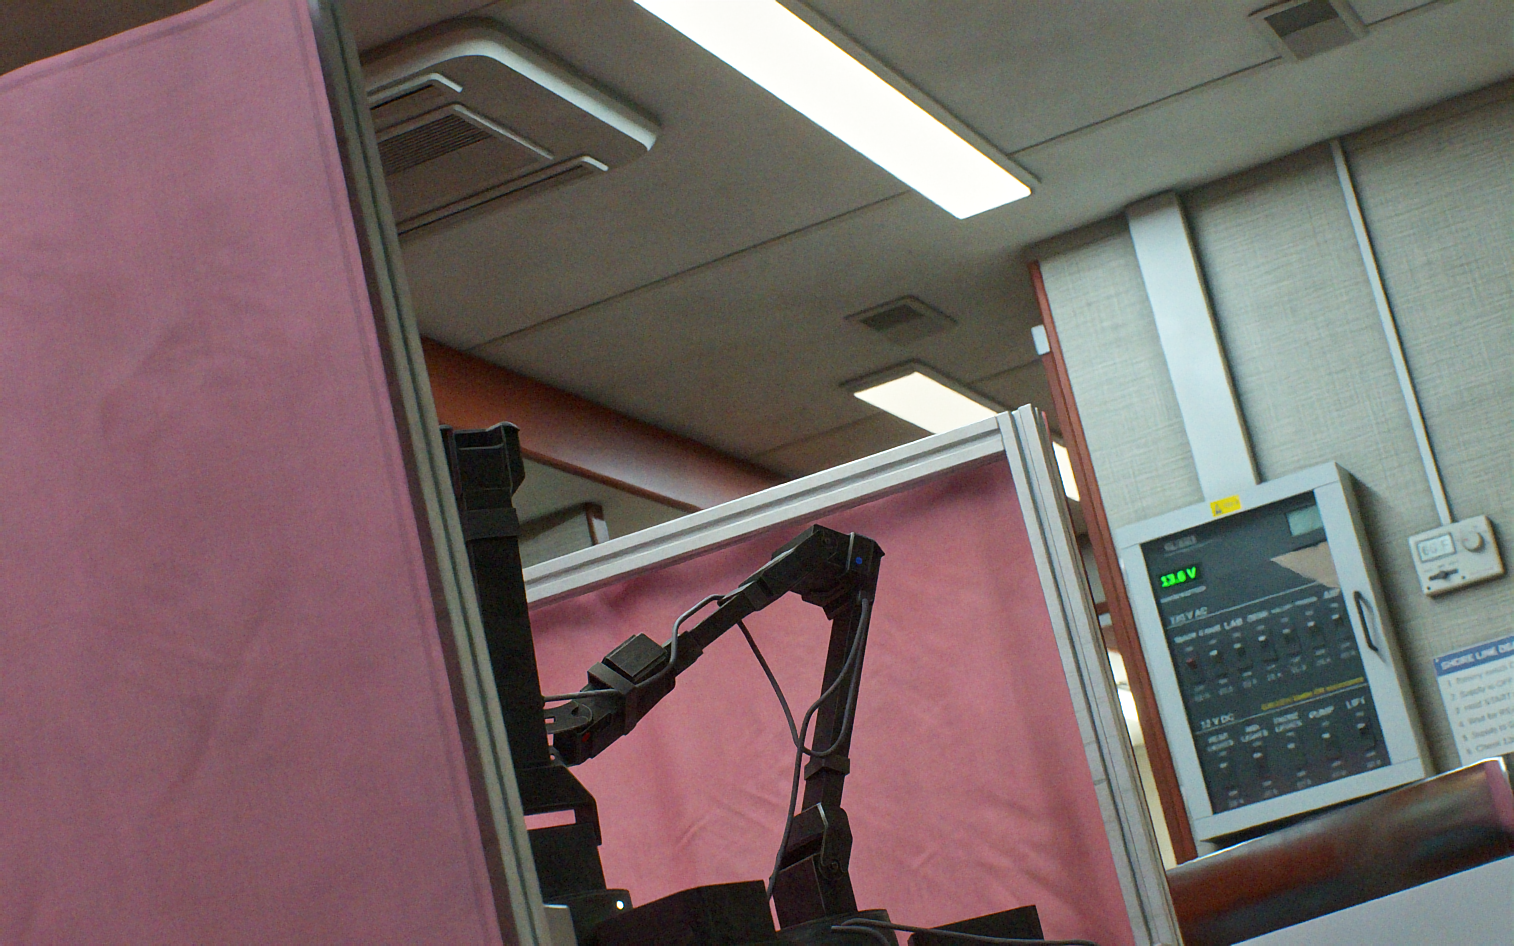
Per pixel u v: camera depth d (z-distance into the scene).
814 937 2.826
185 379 1.934
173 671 1.902
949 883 3.419
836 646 2.995
